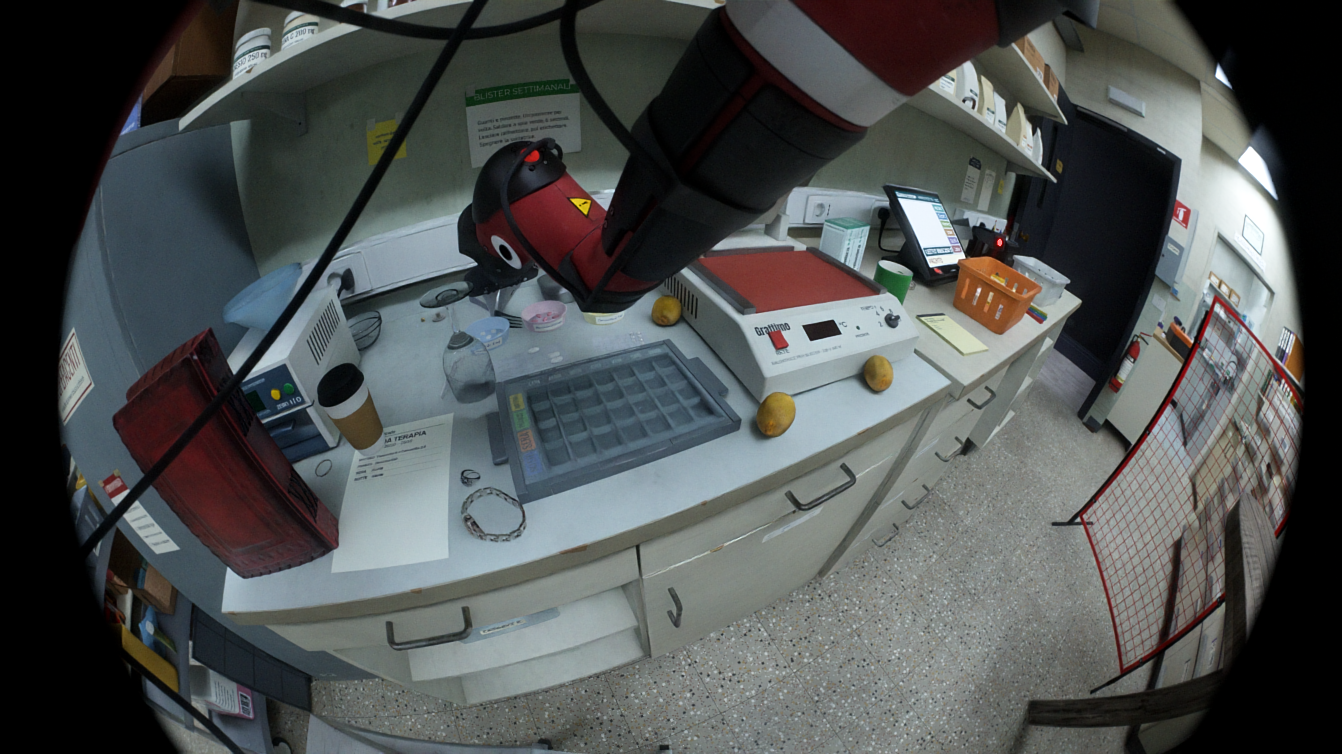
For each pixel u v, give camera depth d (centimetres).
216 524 15.1
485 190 29.0
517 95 51.5
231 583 17.4
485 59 44.6
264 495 18.8
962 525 126.7
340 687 61.3
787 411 41.0
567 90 54.8
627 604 71.7
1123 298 178.6
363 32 20.6
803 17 8.5
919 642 91.3
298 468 33.0
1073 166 185.9
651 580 48.8
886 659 88.7
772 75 11.0
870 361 50.4
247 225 35.1
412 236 53.6
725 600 72.9
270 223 38.6
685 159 16.9
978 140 102.1
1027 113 100.9
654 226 21.2
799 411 47.4
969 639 87.8
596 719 76.6
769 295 53.8
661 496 36.7
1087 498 126.3
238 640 36.6
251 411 18.2
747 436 43.7
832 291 56.9
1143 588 70.4
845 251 75.5
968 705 68.4
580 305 32.4
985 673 75.7
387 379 48.5
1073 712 37.1
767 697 83.3
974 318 74.7
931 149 99.9
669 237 21.8
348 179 44.5
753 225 84.8
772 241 76.2
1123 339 137.0
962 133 101.2
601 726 75.0
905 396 50.6
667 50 56.6
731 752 70.0
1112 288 188.2
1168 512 97.6
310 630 25.1
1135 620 60.3
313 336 34.9
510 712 74.0
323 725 12.7
